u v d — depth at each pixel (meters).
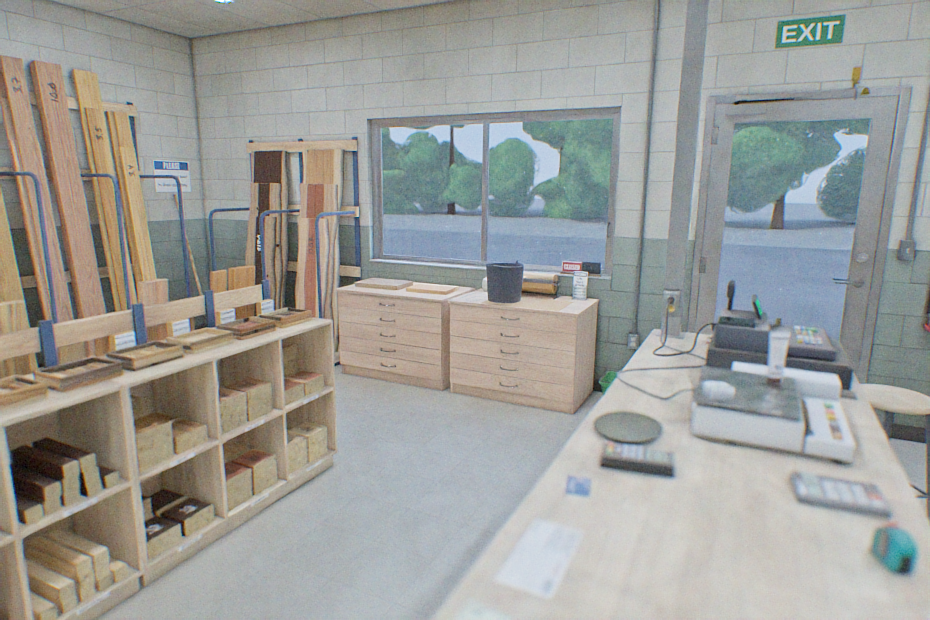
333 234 5.280
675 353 2.378
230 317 2.969
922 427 3.758
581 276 4.451
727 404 1.535
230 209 5.613
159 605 2.261
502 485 3.187
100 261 5.297
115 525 2.326
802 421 1.473
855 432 1.643
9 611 1.989
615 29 4.142
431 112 4.878
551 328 4.119
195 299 2.948
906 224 3.609
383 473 3.308
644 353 2.405
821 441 1.453
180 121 5.882
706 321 4.208
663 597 0.975
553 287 4.544
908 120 3.517
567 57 4.320
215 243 6.252
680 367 2.208
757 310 2.160
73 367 2.247
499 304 4.290
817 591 0.994
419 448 3.626
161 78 5.656
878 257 3.691
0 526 1.911
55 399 2.007
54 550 2.184
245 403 2.751
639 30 4.075
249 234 5.634
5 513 1.880
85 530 2.431
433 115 4.875
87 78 4.973
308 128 5.456
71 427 2.341
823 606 0.958
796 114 3.750
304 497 3.047
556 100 4.410
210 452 2.630
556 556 1.079
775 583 1.012
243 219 6.015
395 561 2.536
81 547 2.203
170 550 2.439
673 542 1.126
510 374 4.324
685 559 1.075
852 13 3.545
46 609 2.026
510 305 4.258
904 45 3.464
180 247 6.020
